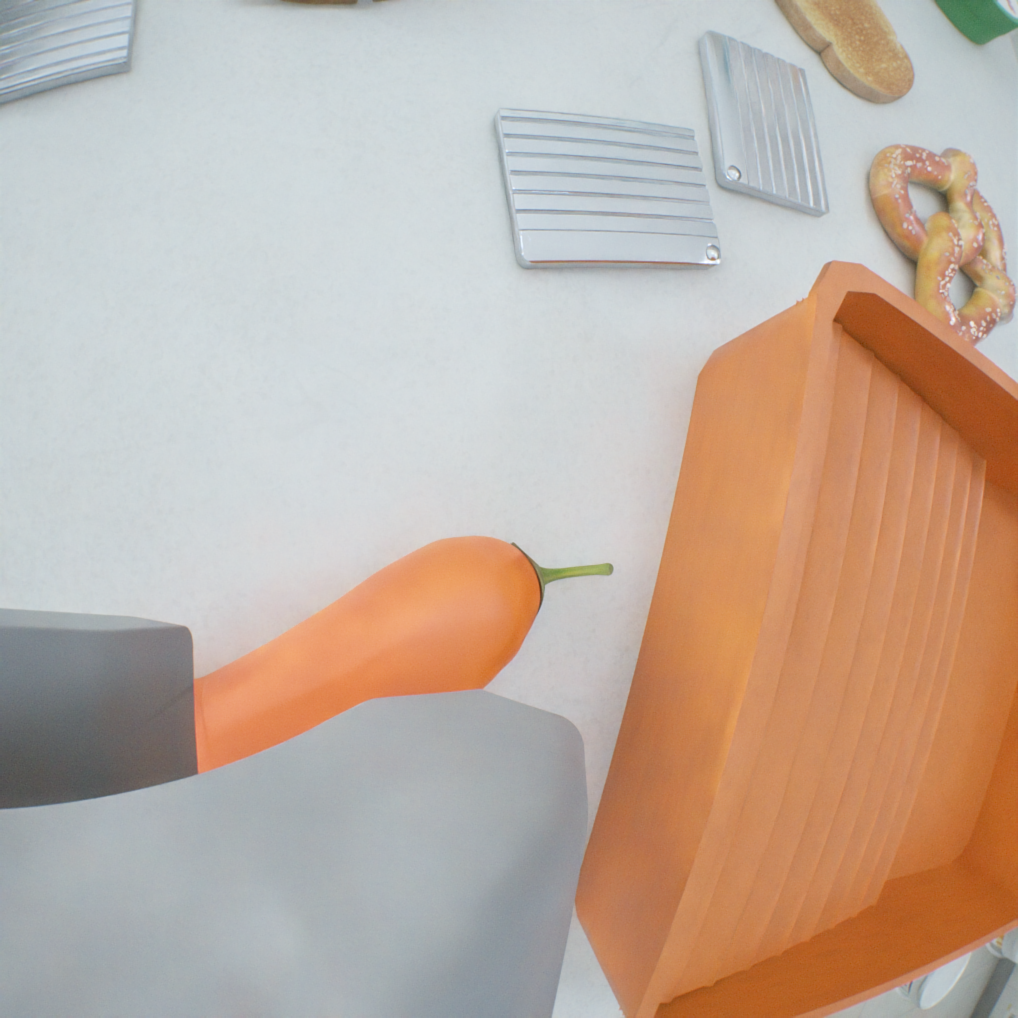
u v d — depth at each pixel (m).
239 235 0.184
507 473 0.219
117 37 0.153
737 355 0.217
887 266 0.288
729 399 0.217
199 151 0.177
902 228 0.275
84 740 0.066
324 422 0.198
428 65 0.203
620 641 0.237
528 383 0.221
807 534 0.196
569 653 0.230
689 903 0.160
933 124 0.312
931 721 0.280
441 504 0.212
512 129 0.206
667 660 0.217
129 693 0.075
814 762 0.216
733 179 0.241
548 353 0.223
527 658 0.224
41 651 0.060
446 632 0.161
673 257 0.231
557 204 0.213
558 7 0.220
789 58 0.266
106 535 0.174
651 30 0.236
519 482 0.221
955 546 0.273
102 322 0.170
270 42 0.182
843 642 0.217
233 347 0.186
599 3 0.226
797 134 0.254
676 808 0.184
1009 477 0.302
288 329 0.192
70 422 0.168
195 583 0.185
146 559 0.179
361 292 0.200
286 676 0.153
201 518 0.185
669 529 0.241
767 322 0.209
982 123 0.338
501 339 0.217
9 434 0.161
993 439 0.259
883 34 0.281
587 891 0.223
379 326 0.202
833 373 0.198
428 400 0.209
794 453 0.165
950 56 0.329
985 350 0.324
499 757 0.052
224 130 0.179
